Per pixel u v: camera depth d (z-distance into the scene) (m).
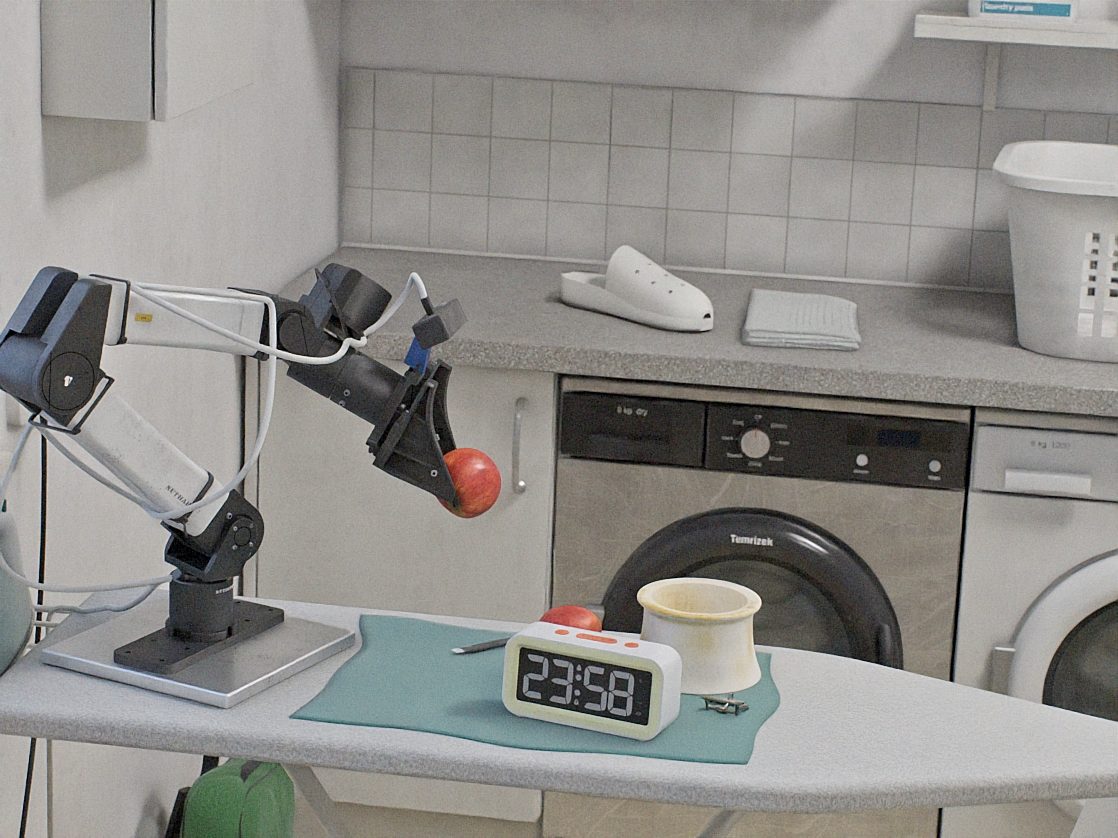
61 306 2.395
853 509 3.880
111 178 3.313
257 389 3.962
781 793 2.342
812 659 2.663
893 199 4.310
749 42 4.297
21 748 3.156
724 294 4.221
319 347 2.572
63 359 2.381
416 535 3.975
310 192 4.291
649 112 4.344
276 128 4.057
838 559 3.863
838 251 4.346
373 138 4.434
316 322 2.588
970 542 3.862
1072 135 4.236
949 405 3.822
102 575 3.403
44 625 2.738
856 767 2.388
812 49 4.282
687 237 4.383
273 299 2.518
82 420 2.421
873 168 4.303
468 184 4.425
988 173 4.273
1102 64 4.209
